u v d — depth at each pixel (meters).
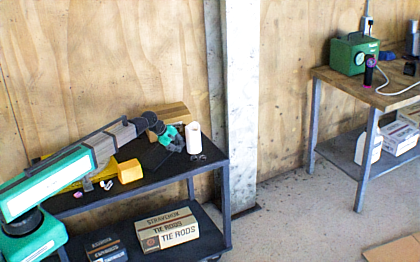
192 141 2.010
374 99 2.286
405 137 2.794
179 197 2.755
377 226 2.554
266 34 2.524
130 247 2.325
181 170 1.928
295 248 2.451
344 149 2.959
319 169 3.162
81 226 2.484
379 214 2.653
